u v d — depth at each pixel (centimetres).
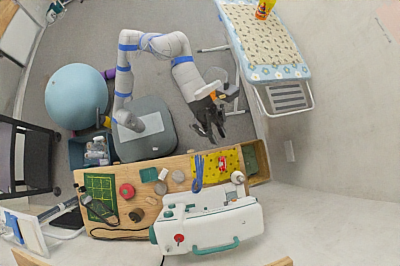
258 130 135.4
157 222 35.7
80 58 157.6
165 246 33.2
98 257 40.2
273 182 114.1
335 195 50.9
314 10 43.7
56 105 86.8
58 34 170.0
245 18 62.5
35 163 112.5
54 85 84.5
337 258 18.4
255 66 56.9
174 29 164.1
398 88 18.0
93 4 181.6
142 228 56.4
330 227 32.2
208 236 34.2
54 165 131.6
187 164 62.1
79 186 59.1
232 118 143.4
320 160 64.1
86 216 56.3
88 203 50.7
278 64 57.3
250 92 137.5
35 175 109.9
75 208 92.1
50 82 85.8
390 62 18.7
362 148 37.4
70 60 157.5
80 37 165.4
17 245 27.3
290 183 94.3
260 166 129.3
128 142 108.5
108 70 141.1
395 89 19.4
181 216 38.6
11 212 31.3
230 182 59.8
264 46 59.1
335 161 53.3
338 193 50.1
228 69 153.5
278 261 15.0
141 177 60.2
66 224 63.5
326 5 36.0
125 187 56.3
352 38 31.5
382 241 11.3
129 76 65.4
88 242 51.5
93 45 161.2
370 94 30.9
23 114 143.0
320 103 59.7
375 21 18.1
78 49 160.8
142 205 58.5
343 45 37.1
